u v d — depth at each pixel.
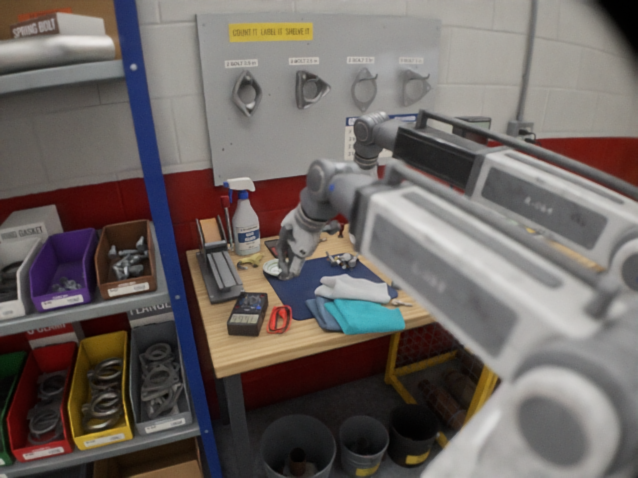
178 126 1.103
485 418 0.389
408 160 0.726
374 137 0.786
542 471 0.235
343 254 1.174
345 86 1.181
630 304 0.267
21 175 1.023
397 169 0.423
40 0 0.759
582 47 1.406
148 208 1.188
